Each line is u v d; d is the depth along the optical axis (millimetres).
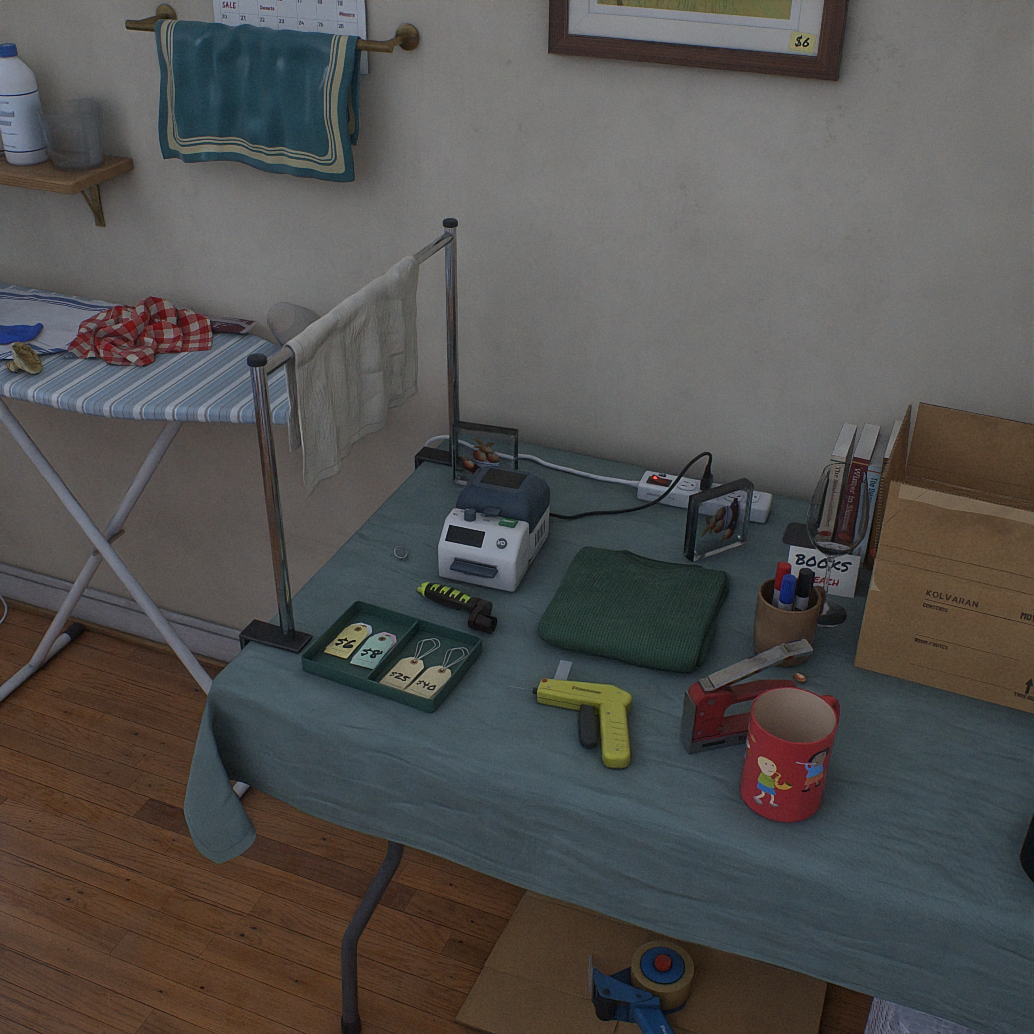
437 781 1485
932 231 1707
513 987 2017
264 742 1596
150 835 2323
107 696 2666
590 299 1966
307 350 1501
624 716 1490
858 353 1838
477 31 1815
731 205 1800
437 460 2060
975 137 1624
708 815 1383
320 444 1587
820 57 1627
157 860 2271
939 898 1286
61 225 2315
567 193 1890
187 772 2470
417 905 2189
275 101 1891
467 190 1953
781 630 1571
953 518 1443
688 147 1781
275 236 2139
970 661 1534
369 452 2302
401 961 2086
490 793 1459
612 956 2071
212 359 2084
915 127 1647
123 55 2073
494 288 2023
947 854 1335
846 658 1627
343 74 1825
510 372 2093
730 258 1841
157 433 2493
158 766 2483
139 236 2256
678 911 1442
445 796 1493
